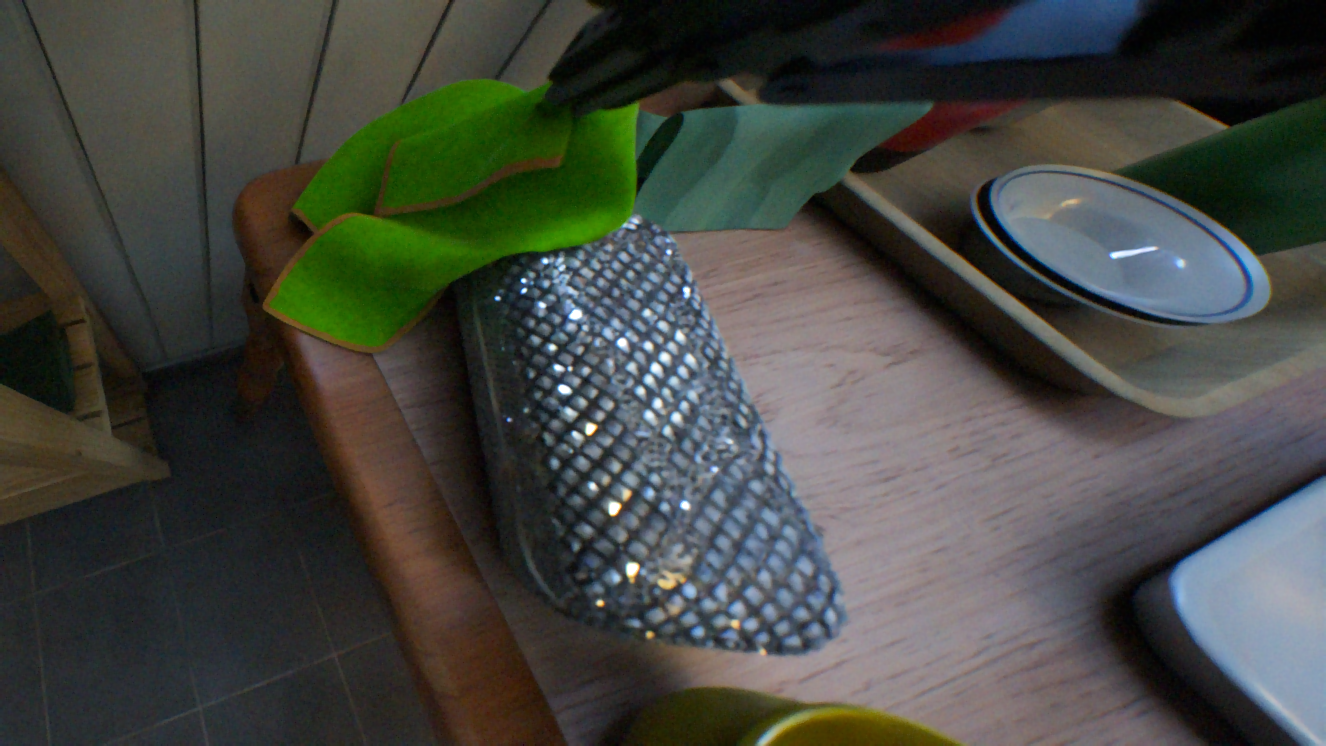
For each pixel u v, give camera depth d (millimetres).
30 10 233
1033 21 66
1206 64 57
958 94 74
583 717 145
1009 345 198
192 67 296
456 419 190
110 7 243
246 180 421
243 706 702
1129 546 167
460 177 166
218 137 358
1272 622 155
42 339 387
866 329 209
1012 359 200
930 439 186
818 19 71
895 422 189
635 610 117
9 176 330
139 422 753
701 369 140
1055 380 191
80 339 442
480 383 173
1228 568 145
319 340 208
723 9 81
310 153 413
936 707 146
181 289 597
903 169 252
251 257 237
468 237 176
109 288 534
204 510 832
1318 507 153
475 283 182
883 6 65
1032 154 257
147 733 687
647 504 123
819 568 117
